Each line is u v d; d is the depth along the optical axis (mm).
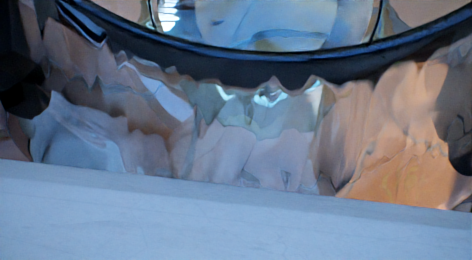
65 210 78
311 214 82
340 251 77
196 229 78
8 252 72
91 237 75
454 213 87
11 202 78
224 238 77
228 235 78
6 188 80
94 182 83
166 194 82
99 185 82
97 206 79
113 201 80
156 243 75
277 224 80
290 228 80
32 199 79
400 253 78
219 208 81
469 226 84
